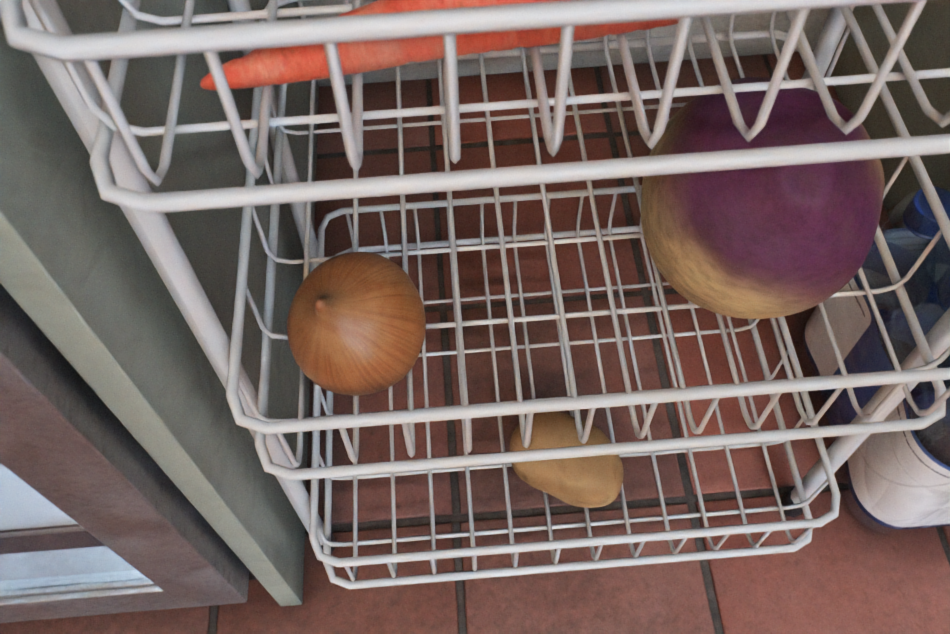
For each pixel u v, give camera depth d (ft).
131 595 1.790
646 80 3.111
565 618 2.123
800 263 1.278
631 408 1.447
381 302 1.344
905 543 2.200
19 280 0.912
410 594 2.163
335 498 2.302
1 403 1.037
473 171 0.814
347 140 0.756
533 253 2.714
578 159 2.917
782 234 1.265
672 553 2.202
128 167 0.972
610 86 3.100
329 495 2.117
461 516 2.274
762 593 2.143
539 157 1.750
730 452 2.344
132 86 1.201
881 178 1.318
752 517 2.247
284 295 2.201
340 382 1.364
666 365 2.493
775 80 0.737
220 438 1.519
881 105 2.747
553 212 2.799
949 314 1.444
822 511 2.250
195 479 1.413
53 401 1.058
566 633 2.104
